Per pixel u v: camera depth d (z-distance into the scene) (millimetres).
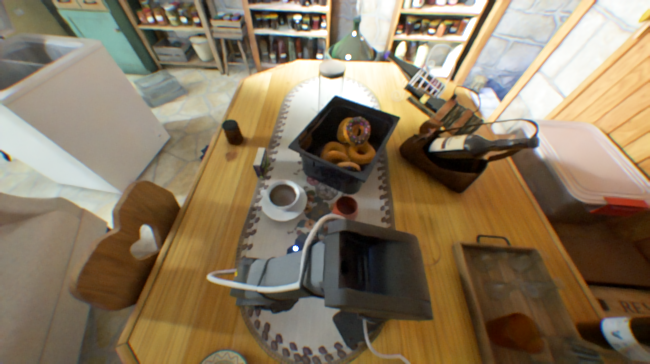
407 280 231
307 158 709
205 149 1830
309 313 563
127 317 1201
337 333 539
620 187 875
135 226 610
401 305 213
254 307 402
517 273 616
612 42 1111
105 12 2049
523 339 530
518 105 1639
